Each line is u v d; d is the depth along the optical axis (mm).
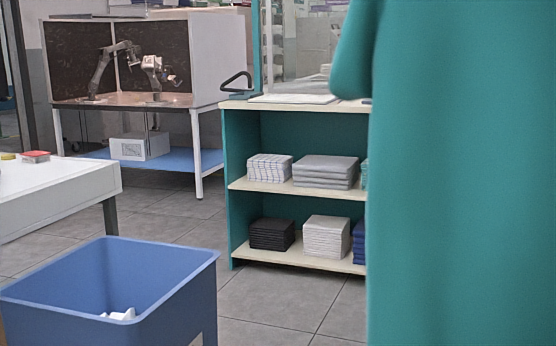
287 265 3079
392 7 504
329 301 2655
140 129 6533
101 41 5194
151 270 1823
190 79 5144
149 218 3930
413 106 516
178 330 1514
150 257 1813
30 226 1609
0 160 2036
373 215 555
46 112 6046
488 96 501
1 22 9474
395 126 520
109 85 5347
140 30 5216
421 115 520
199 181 4281
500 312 538
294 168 2817
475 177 527
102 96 5035
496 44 486
